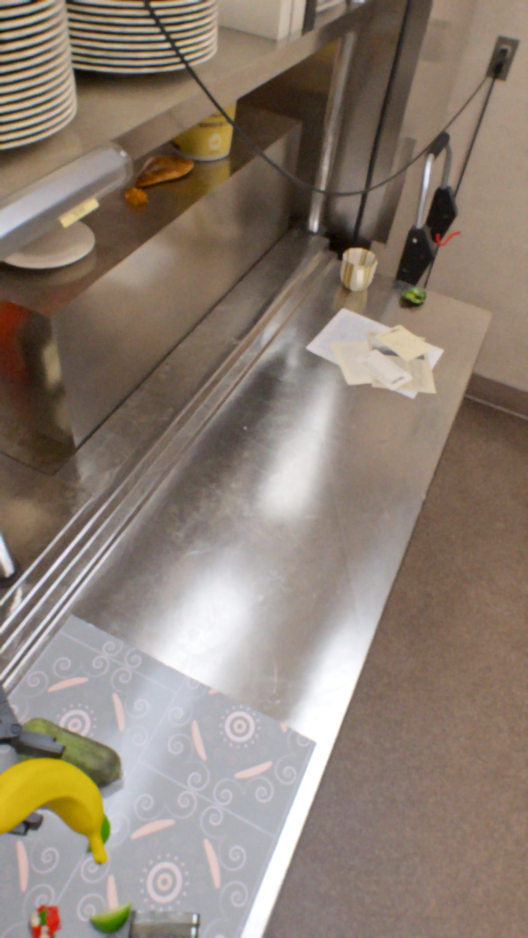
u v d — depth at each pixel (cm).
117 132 71.2
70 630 91.3
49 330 89.3
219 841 75.4
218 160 127.3
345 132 155.0
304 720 86.6
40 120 61.8
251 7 100.8
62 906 69.5
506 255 225.4
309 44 110.5
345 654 93.8
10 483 102.1
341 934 140.1
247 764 81.6
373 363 141.6
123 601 95.7
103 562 99.8
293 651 93.3
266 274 152.9
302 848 150.7
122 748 81.3
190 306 129.4
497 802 162.5
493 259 228.4
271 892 72.8
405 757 167.7
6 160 63.6
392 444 125.1
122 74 81.2
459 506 229.6
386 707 176.3
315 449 121.8
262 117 145.8
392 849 152.7
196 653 91.4
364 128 152.4
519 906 147.4
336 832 153.8
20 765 48.6
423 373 141.1
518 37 181.2
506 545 219.9
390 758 167.1
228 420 124.5
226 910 70.9
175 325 126.3
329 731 86.0
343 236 174.3
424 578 206.8
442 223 191.6
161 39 77.5
